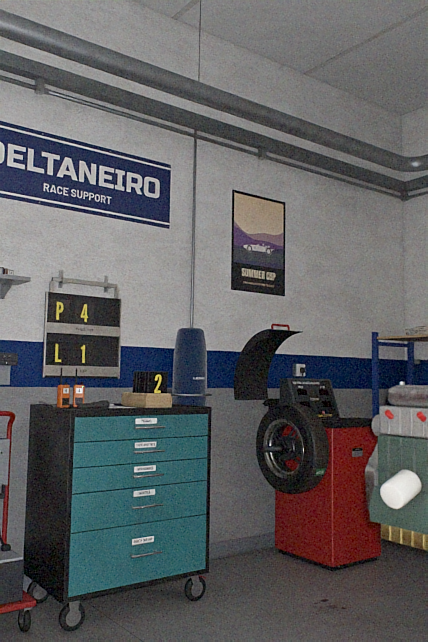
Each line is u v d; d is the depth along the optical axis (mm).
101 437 2876
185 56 4067
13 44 3370
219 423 4026
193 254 3953
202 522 3180
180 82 3585
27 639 2683
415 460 1732
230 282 4162
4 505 3096
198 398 3634
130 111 3786
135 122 3802
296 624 2896
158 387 3287
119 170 3707
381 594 3322
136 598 3202
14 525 3195
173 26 4025
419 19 3997
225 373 4083
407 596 3298
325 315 4693
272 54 4457
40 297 3363
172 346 3850
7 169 3299
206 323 4019
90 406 2941
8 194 3293
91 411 2856
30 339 3313
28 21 3059
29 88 3344
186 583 3167
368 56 4463
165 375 3312
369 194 5106
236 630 2815
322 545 3758
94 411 2865
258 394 4103
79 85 3483
